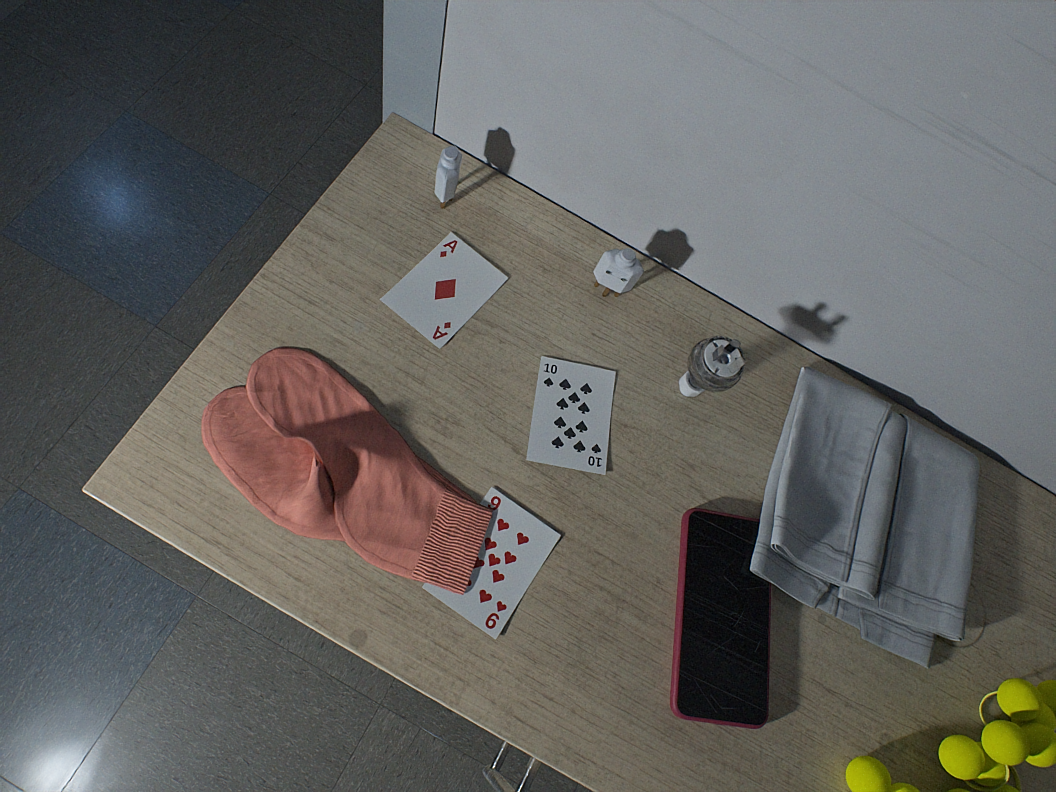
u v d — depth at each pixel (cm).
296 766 96.1
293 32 138.5
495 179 63.2
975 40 35.9
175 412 51.1
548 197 63.6
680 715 49.5
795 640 53.8
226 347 53.4
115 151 122.6
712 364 53.3
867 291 54.2
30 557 98.7
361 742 98.6
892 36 37.8
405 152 62.4
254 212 123.5
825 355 63.0
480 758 100.7
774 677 52.6
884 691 53.7
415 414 54.4
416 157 62.4
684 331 61.4
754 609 53.1
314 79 135.5
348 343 55.4
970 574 56.7
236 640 100.1
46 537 99.9
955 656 55.8
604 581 52.7
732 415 59.5
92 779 91.1
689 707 49.8
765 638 52.5
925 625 55.0
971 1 34.5
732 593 53.2
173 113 127.3
